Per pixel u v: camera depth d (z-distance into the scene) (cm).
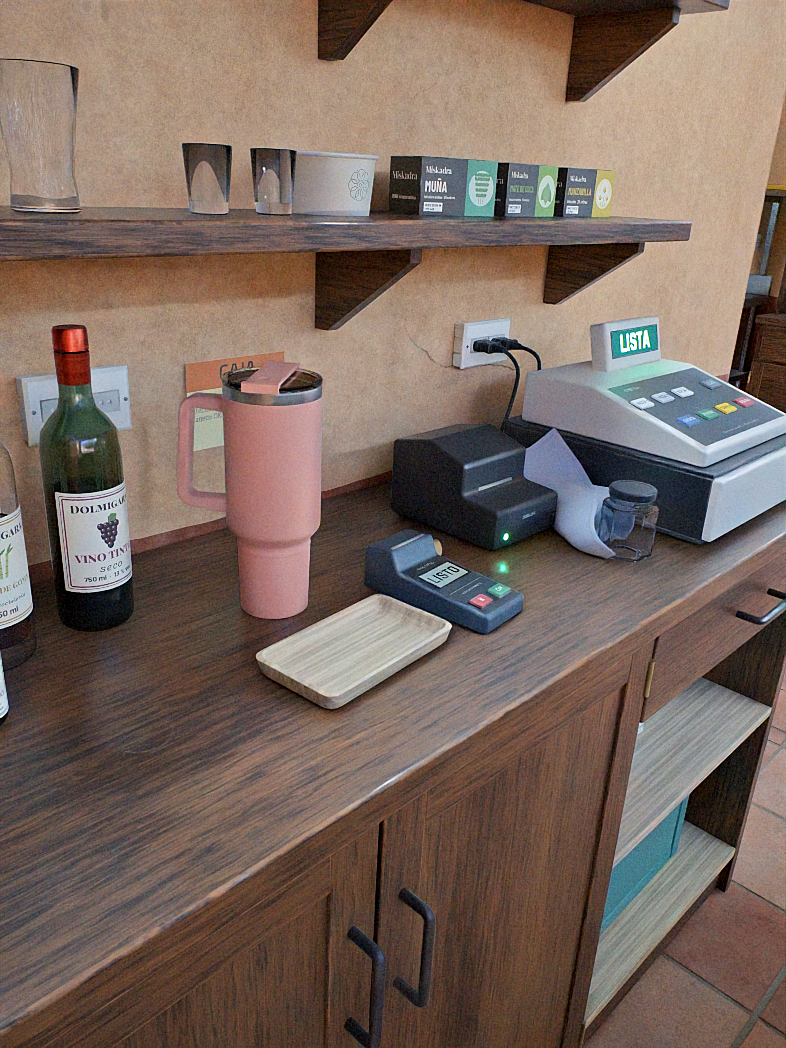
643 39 125.9
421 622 88.4
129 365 96.1
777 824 195.4
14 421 88.7
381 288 104.1
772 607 131.2
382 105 110.9
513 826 89.2
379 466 131.5
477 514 108.3
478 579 95.0
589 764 99.0
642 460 115.8
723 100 173.3
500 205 114.0
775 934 166.2
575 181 123.8
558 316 154.1
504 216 114.1
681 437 112.8
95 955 50.7
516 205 115.3
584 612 94.7
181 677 78.9
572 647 87.3
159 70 88.6
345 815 63.2
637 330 134.6
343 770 67.5
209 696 76.3
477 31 119.0
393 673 80.5
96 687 76.8
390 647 84.5
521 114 130.7
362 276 105.1
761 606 127.0
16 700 74.4
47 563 96.1
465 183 107.2
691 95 164.0
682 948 162.1
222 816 62.1
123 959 51.1
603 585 101.4
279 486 83.0
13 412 88.3
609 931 150.2
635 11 125.8
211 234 73.8
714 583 105.1
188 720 72.8
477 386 143.2
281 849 59.4
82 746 68.9
